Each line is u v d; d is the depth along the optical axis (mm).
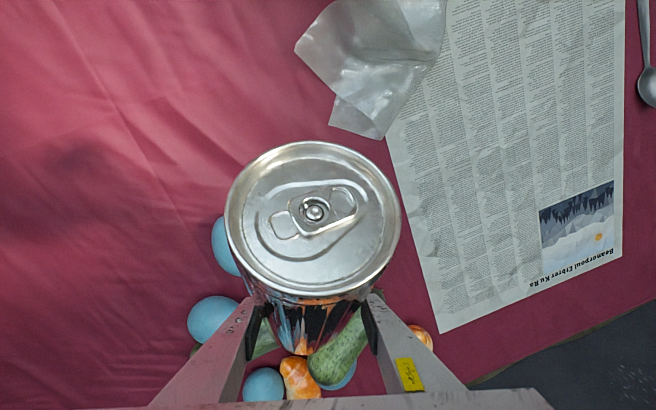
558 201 498
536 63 419
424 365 106
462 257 499
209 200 398
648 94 459
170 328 446
